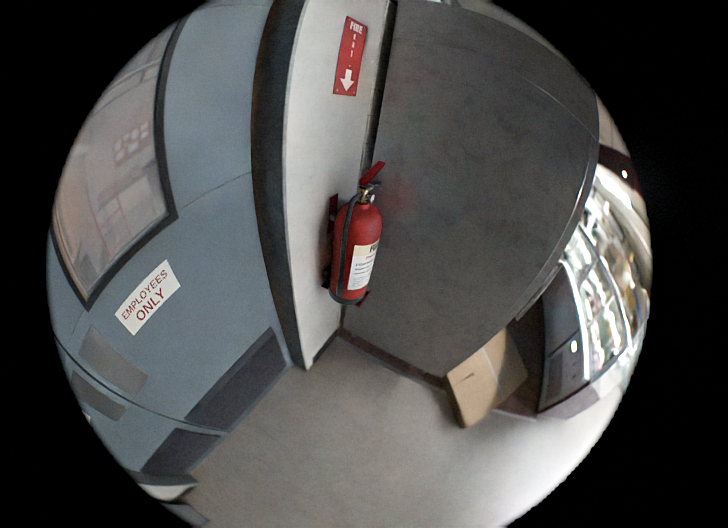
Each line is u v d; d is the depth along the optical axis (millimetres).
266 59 229
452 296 813
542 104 194
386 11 191
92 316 112
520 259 550
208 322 500
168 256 316
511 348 1411
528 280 561
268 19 125
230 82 219
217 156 322
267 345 847
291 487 648
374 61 394
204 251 411
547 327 1474
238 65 196
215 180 351
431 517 373
